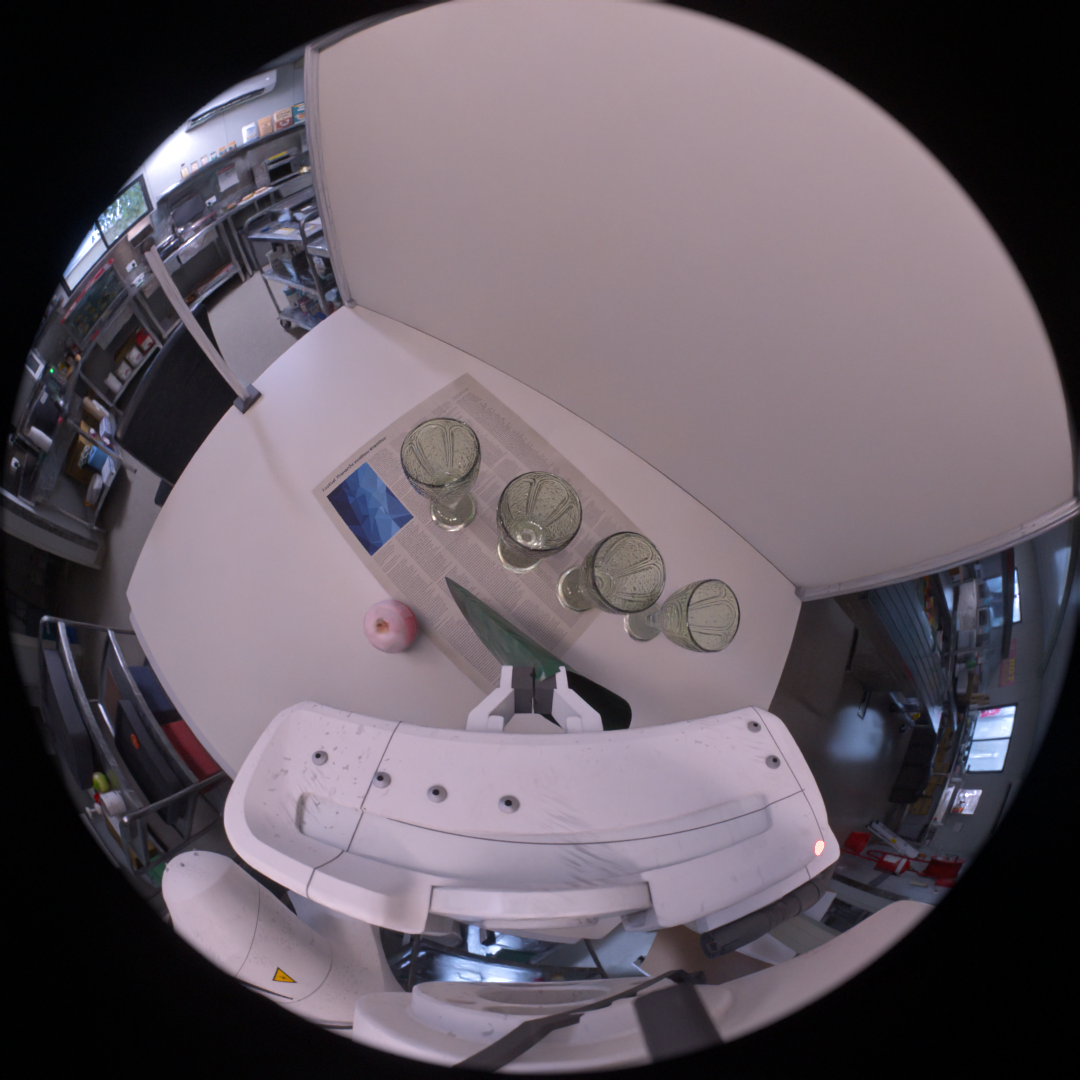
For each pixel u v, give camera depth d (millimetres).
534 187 220
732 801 62
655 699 445
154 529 322
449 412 516
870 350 168
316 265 1011
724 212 160
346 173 217
